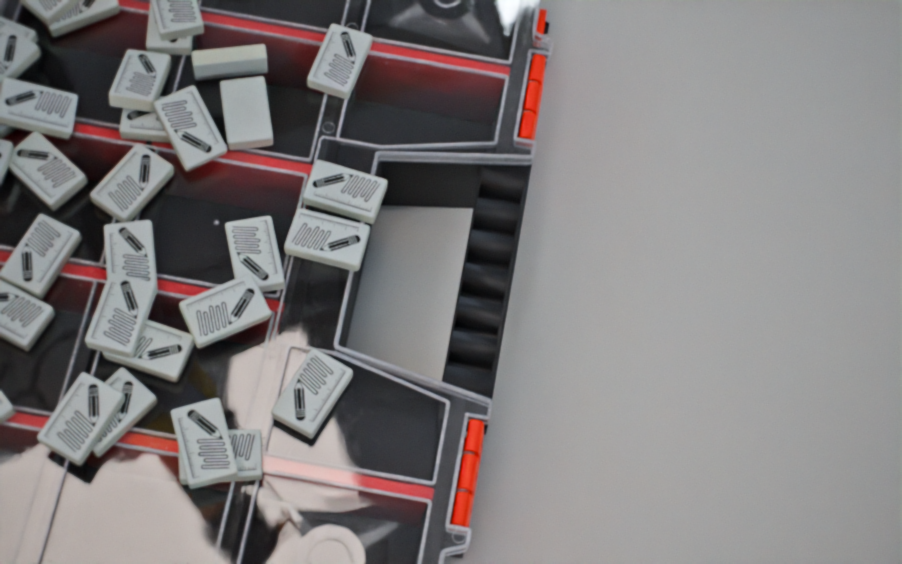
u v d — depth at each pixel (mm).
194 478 598
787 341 708
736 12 784
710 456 683
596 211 731
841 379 702
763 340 708
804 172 747
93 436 603
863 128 759
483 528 663
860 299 720
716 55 772
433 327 701
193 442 604
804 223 735
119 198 655
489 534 662
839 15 787
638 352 702
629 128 751
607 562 660
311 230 654
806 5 788
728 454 684
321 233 653
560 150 744
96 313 625
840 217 737
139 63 680
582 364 697
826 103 764
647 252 723
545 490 672
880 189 745
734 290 718
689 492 675
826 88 768
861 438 690
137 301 628
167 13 687
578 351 700
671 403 692
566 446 681
